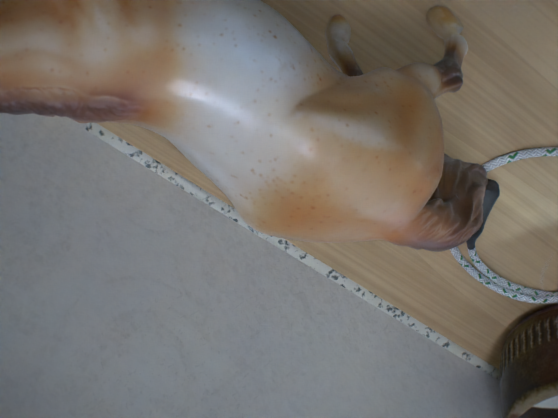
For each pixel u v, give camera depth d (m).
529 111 0.326
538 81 0.315
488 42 0.307
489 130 0.337
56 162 0.351
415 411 0.397
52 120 0.364
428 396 0.410
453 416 0.412
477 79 0.320
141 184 0.375
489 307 0.415
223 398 0.334
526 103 0.324
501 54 0.310
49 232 0.328
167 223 0.371
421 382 0.413
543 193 0.355
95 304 0.322
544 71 0.311
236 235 0.393
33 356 0.292
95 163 0.365
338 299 0.411
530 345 0.390
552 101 0.321
